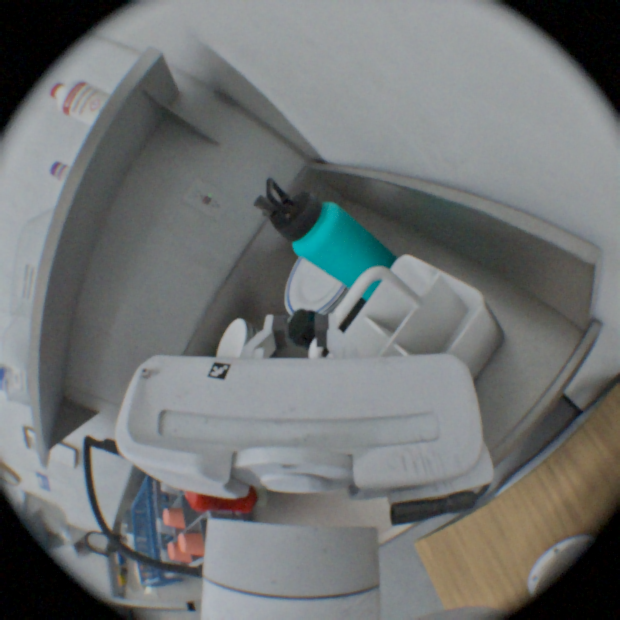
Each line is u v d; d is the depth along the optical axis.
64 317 0.491
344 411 0.127
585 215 0.131
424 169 0.306
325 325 0.184
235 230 0.687
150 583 0.573
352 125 0.320
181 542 0.464
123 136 0.325
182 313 0.748
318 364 0.148
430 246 0.452
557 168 0.123
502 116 0.126
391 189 0.376
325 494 0.399
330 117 0.335
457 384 0.134
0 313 0.458
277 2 0.120
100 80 0.332
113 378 0.755
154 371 0.143
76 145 0.397
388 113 0.234
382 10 0.094
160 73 0.267
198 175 0.578
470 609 0.056
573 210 0.141
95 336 0.663
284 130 0.543
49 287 0.321
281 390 0.136
